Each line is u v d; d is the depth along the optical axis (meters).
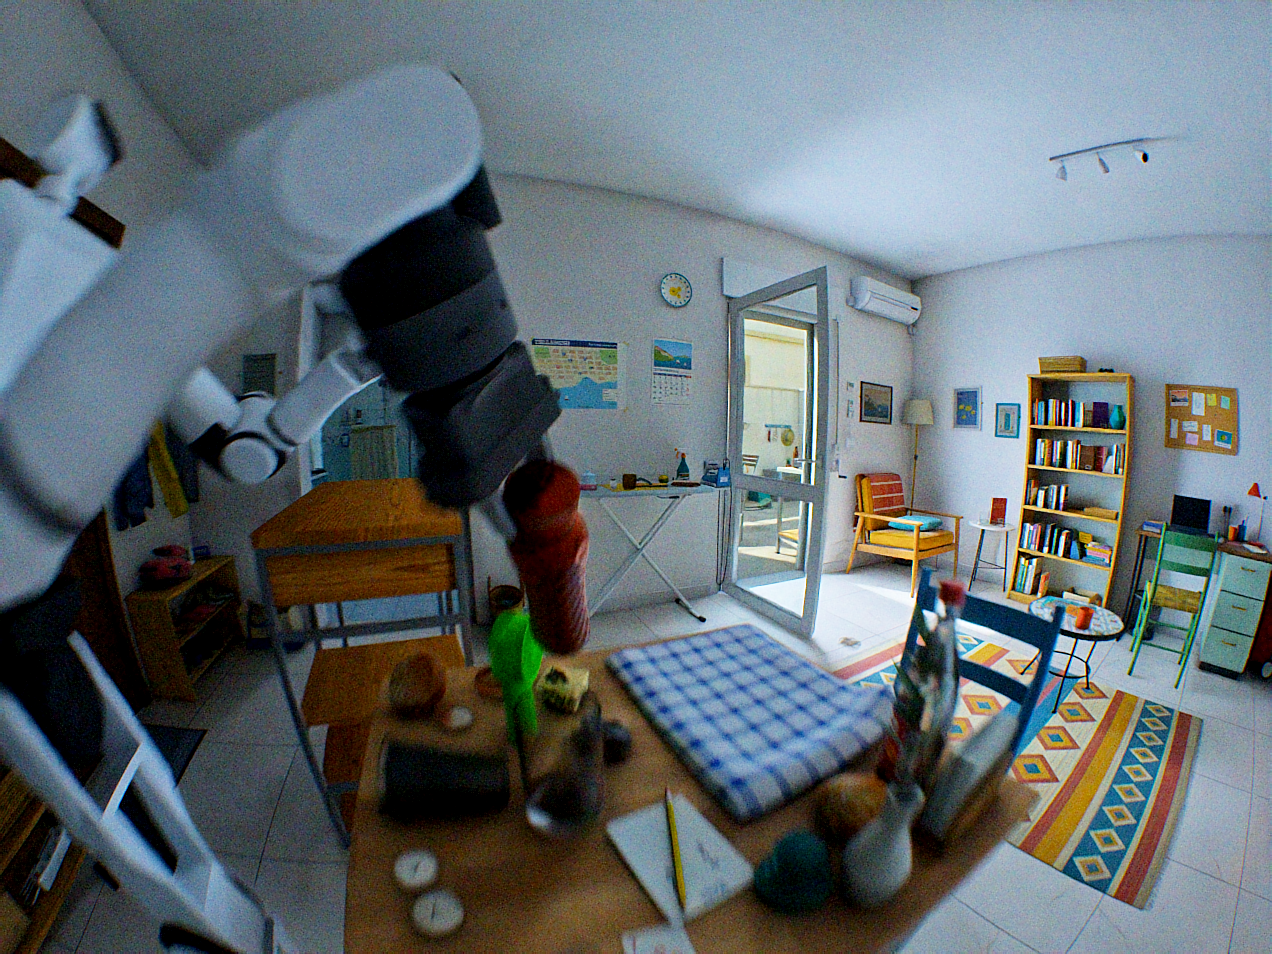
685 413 2.945
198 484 1.758
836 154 1.968
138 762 0.204
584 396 2.664
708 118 1.787
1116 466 2.023
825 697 0.665
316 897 0.672
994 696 1.630
